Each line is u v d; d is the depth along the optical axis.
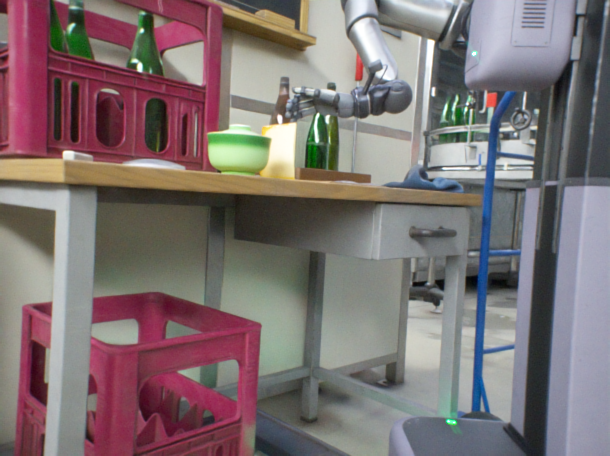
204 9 1.151
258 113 1.702
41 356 1.152
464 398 2.227
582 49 1.091
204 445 0.979
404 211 1.274
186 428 1.185
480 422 1.355
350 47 1.965
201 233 1.593
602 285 1.041
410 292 3.675
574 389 1.053
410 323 3.518
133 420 0.876
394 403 1.636
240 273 1.704
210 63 1.161
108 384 0.854
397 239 1.264
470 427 1.320
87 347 0.788
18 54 0.918
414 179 1.413
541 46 1.059
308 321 1.884
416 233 1.283
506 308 4.262
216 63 1.172
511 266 4.753
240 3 1.603
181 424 1.176
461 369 2.611
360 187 1.140
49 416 0.790
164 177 0.825
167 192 1.443
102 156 1.022
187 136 1.145
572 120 1.105
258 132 1.708
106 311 1.237
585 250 1.037
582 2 1.088
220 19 1.172
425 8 1.253
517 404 1.278
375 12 1.217
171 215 1.521
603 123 1.036
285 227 1.438
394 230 1.254
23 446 1.108
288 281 1.850
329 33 1.886
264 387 1.738
